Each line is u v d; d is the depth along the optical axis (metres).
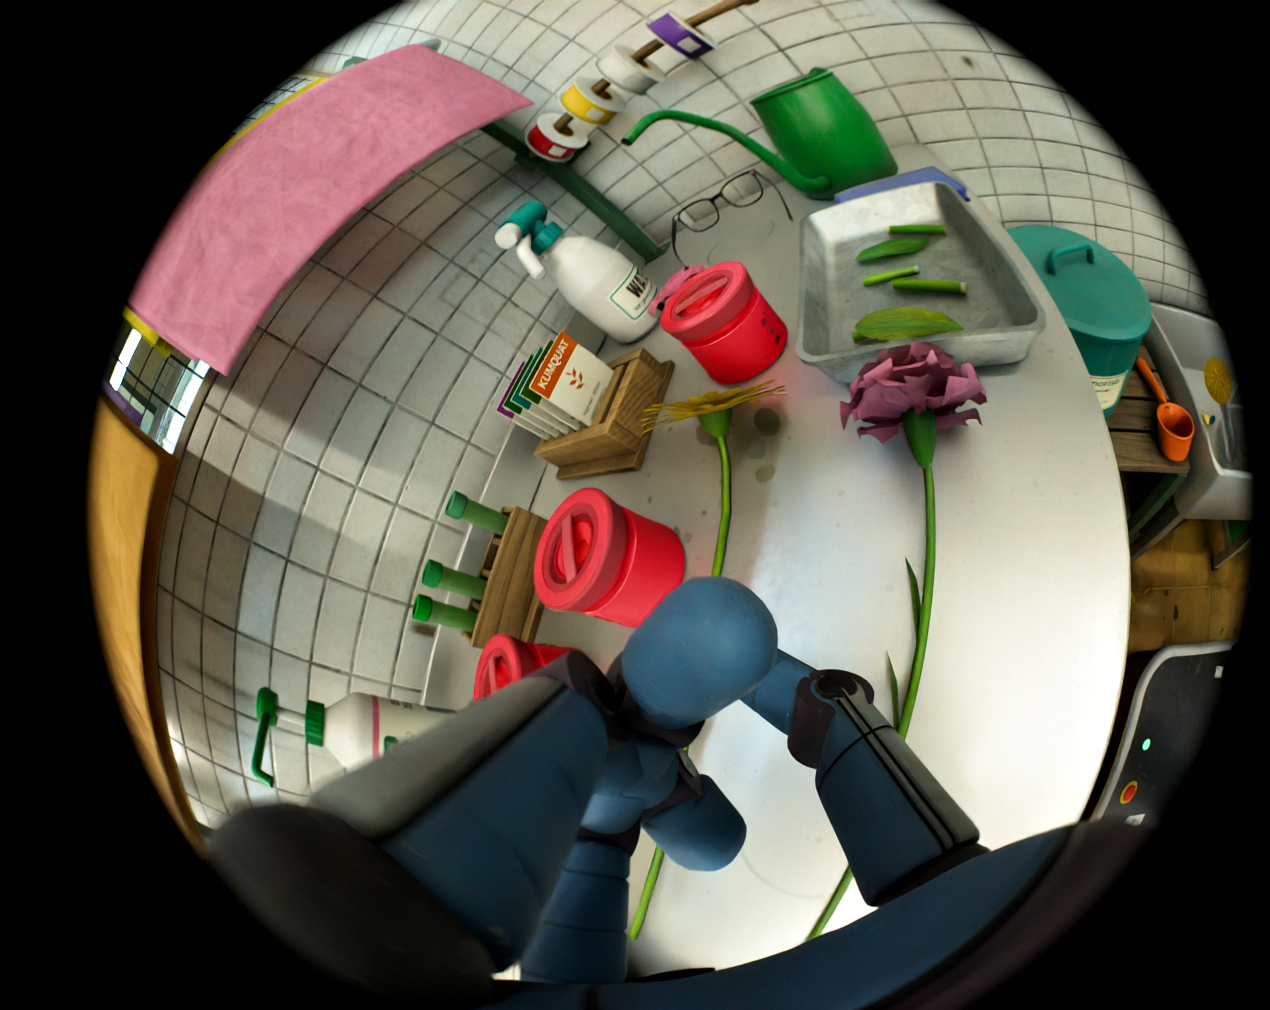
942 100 0.118
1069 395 0.089
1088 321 0.151
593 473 0.312
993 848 0.051
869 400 0.115
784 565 0.170
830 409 0.184
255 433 0.183
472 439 0.374
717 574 0.188
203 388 0.116
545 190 0.397
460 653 0.324
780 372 0.220
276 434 0.203
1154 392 0.140
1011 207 0.210
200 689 0.096
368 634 0.281
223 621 0.146
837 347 0.191
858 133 0.171
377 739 0.168
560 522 0.207
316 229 0.106
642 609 0.195
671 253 0.458
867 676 0.123
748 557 0.185
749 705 0.081
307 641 0.226
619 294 0.326
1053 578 0.083
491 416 0.390
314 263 0.191
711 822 0.057
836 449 0.173
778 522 0.181
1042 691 0.071
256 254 0.073
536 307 0.420
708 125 0.167
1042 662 0.076
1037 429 0.101
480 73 0.133
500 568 0.277
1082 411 0.083
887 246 0.184
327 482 0.253
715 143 0.327
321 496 0.248
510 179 0.350
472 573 0.340
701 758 0.153
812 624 0.149
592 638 0.240
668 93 0.250
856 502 0.156
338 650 0.252
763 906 0.093
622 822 0.050
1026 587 0.091
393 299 0.280
